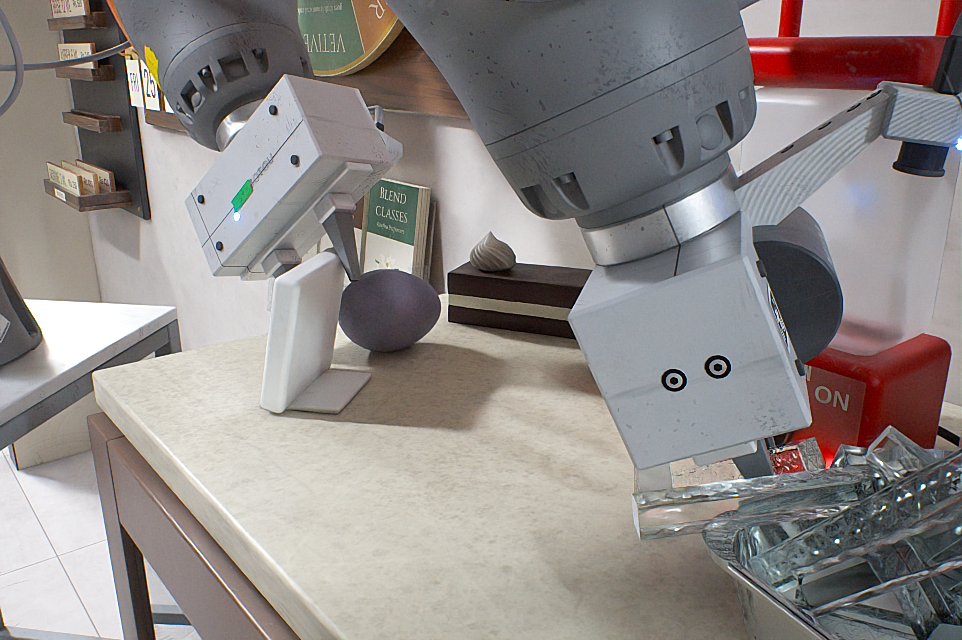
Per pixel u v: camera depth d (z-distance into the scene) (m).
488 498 0.405
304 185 0.512
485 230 0.846
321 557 0.359
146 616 0.582
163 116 1.495
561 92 0.271
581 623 0.317
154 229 1.725
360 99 0.549
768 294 0.279
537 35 0.264
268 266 0.563
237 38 0.538
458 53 0.284
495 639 0.309
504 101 0.284
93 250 2.179
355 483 0.420
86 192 1.735
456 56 0.286
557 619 0.319
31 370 0.865
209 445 0.460
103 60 1.716
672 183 0.294
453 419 0.491
